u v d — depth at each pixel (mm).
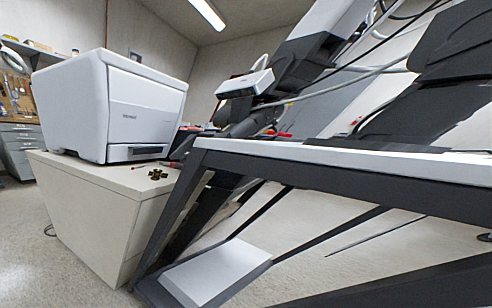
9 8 1450
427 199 112
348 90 1929
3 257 954
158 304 625
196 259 741
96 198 427
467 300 113
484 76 136
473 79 143
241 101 269
